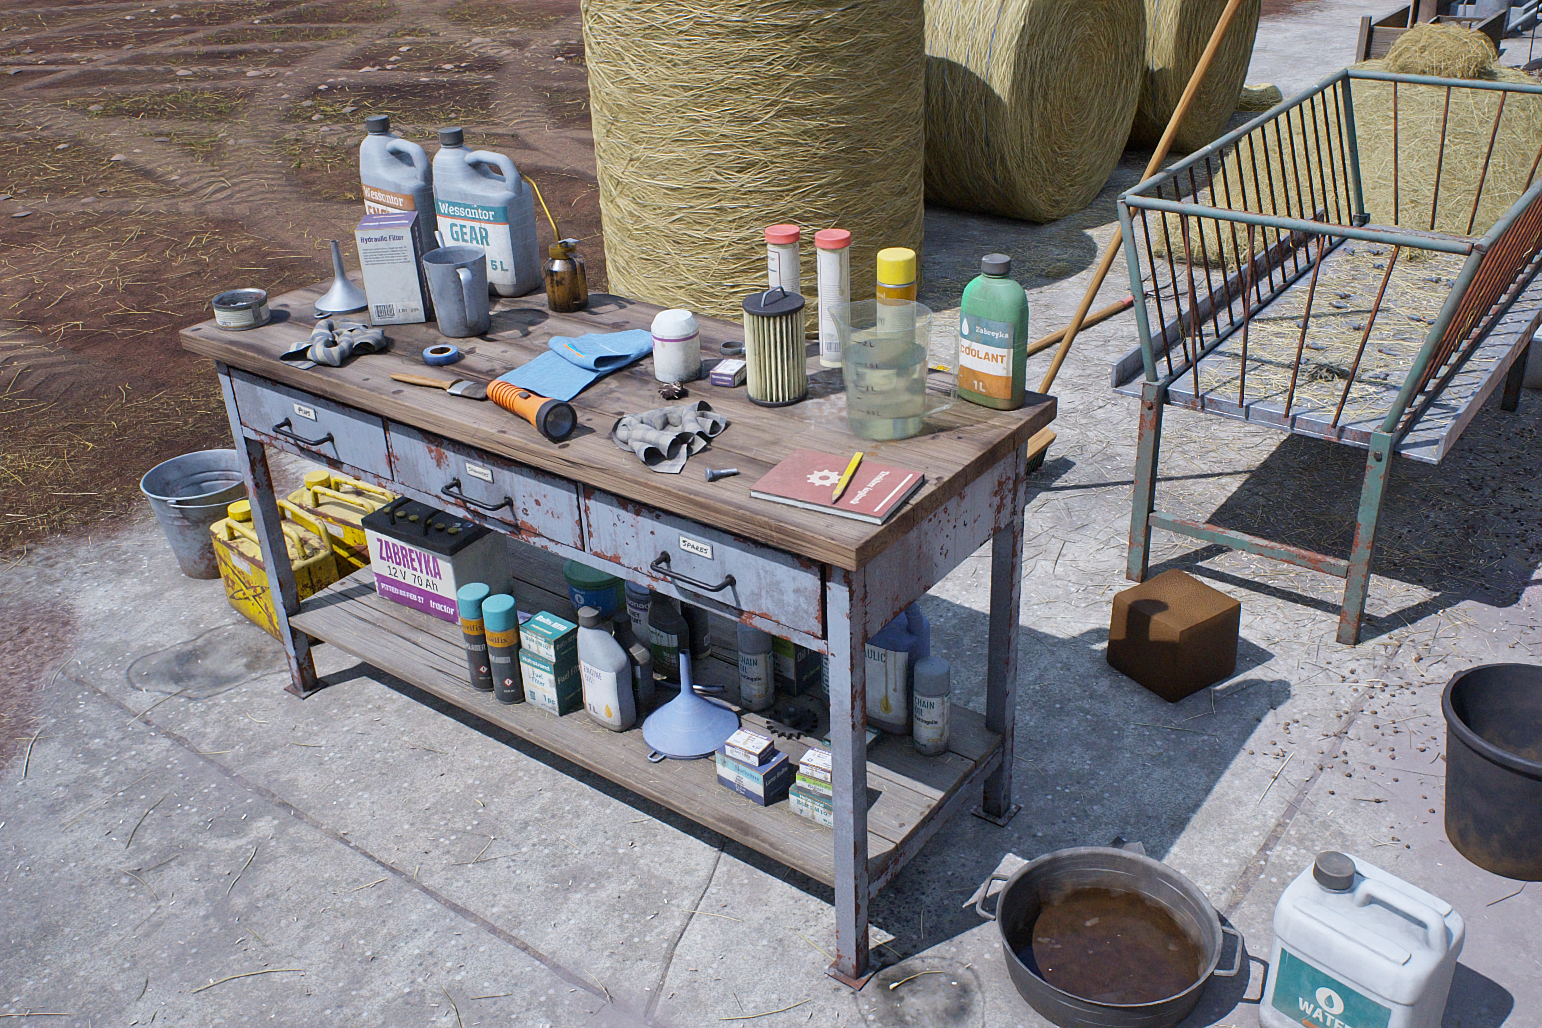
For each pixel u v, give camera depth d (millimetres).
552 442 2251
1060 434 4196
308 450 2743
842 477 2052
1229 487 3861
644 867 2631
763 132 4593
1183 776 2797
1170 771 2812
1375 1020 2048
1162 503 3796
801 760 2391
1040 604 3377
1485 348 3433
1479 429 4113
